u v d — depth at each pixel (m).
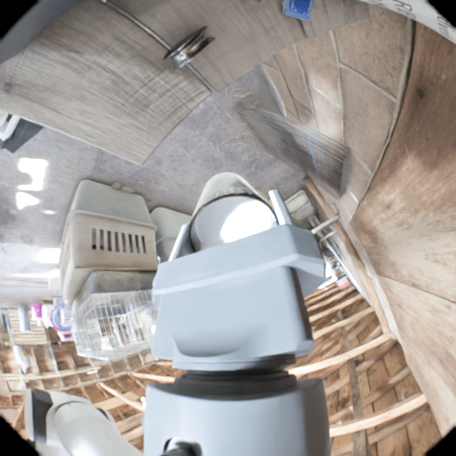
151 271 0.942
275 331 0.059
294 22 0.090
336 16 0.076
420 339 0.415
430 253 0.278
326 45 0.248
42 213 0.874
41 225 0.946
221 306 0.078
